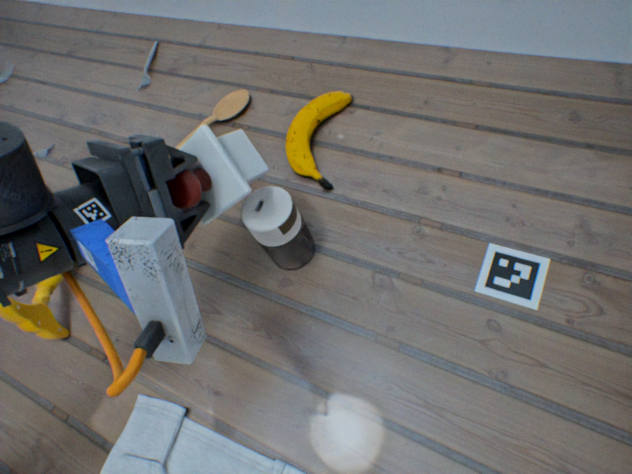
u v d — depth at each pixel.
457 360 0.406
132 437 0.445
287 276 0.492
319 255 0.494
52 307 0.556
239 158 0.366
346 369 0.428
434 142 0.526
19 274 0.254
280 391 0.434
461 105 0.542
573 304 0.404
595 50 0.511
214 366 0.464
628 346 0.377
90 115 0.723
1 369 0.531
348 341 0.441
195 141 0.345
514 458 0.360
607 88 0.501
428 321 0.430
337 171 0.542
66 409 0.484
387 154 0.535
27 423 0.488
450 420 0.385
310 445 0.404
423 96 0.564
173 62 0.734
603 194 0.445
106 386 0.485
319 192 0.534
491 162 0.494
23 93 0.804
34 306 0.485
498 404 0.381
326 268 0.484
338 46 0.649
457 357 0.408
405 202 0.498
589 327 0.391
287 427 0.417
